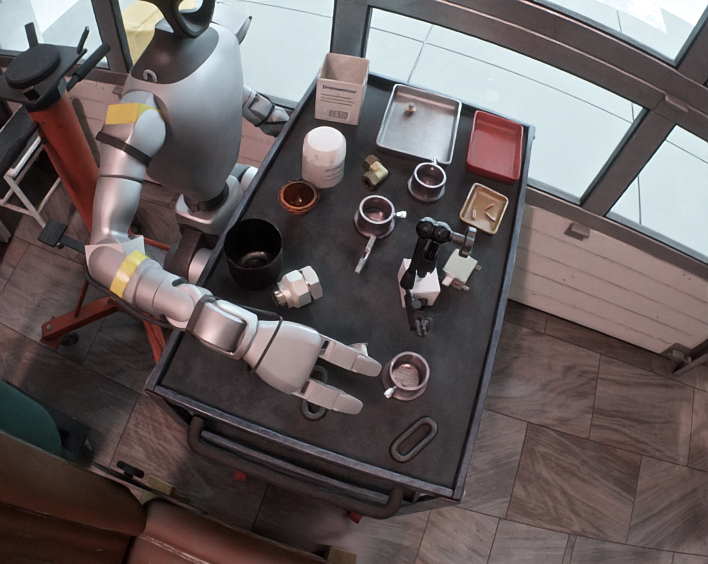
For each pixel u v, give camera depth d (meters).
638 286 1.498
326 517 1.449
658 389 1.755
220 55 0.699
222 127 0.770
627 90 0.939
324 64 0.938
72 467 0.784
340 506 0.709
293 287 0.767
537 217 1.404
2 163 0.749
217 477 1.462
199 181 0.818
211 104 0.709
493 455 1.588
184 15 0.623
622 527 1.503
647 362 1.802
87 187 1.019
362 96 0.935
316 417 0.726
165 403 0.738
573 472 1.583
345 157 0.963
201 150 0.756
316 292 0.786
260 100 1.006
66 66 0.743
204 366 0.754
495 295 0.865
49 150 0.884
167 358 0.735
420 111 1.039
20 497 0.579
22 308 1.609
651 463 1.618
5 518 0.574
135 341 1.619
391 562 1.405
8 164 0.759
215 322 0.576
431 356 0.803
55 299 1.644
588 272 1.533
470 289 0.865
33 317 1.601
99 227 0.620
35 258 1.703
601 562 1.443
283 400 0.746
